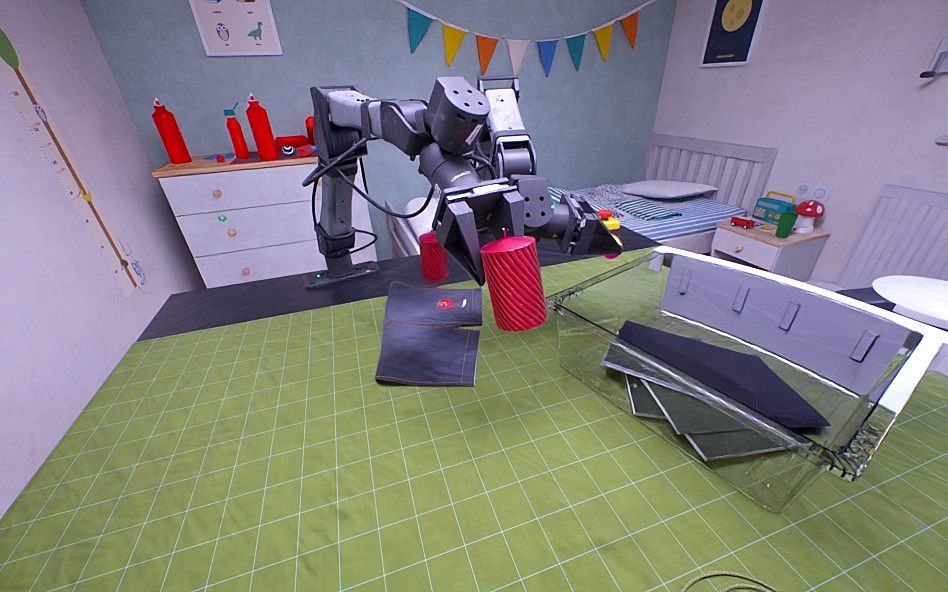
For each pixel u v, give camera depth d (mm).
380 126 570
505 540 414
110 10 1658
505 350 705
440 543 414
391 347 687
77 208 1321
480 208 509
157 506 464
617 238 689
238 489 480
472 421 561
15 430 932
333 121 671
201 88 1880
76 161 1372
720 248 2143
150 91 1822
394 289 879
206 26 1772
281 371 677
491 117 707
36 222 1134
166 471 507
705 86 2409
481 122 467
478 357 691
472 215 464
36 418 995
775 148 2092
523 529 424
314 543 419
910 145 1617
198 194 1707
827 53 1812
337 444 534
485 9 2131
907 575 372
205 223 1769
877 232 1722
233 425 572
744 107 2215
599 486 465
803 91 1932
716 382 572
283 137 1982
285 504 460
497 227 529
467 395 608
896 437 509
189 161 1797
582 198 684
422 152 527
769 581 372
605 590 371
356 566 398
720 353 631
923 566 378
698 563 388
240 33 1823
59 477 505
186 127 1931
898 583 366
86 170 1417
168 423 580
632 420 551
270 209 1834
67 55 1452
